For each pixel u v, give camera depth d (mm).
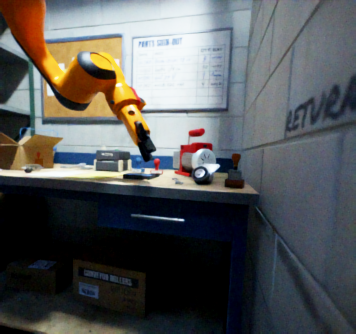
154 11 1272
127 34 1320
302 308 310
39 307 978
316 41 315
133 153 1374
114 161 1011
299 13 395
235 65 1195
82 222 1503
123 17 1317
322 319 255
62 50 1413
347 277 213
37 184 706
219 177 948
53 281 1059
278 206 449
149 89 1308
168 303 1029
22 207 1518
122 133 1381
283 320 385
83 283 1007
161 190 611
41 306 984
